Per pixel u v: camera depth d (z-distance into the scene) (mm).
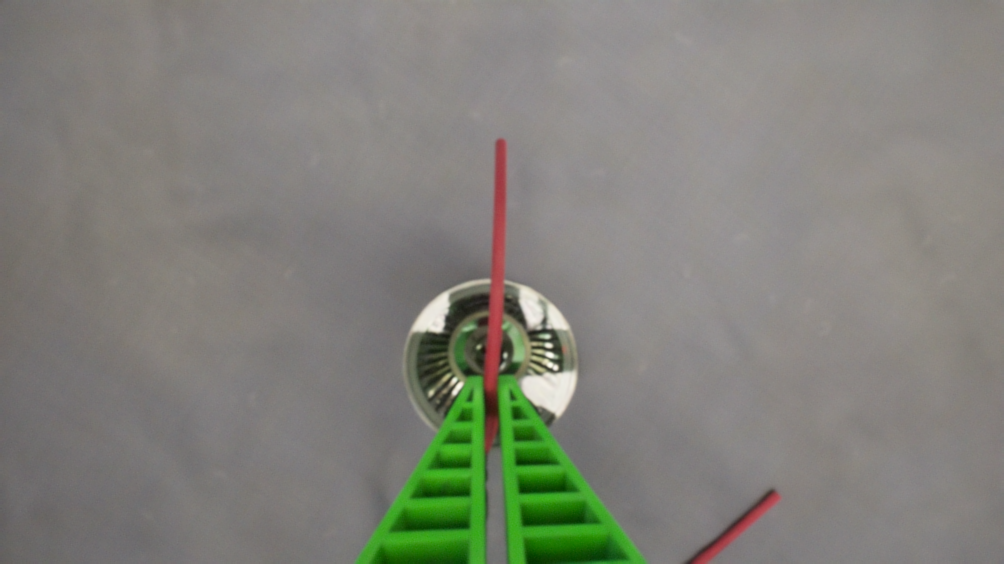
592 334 272
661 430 278
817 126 265
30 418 268
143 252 261
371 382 271
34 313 263
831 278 272
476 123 260
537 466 159
